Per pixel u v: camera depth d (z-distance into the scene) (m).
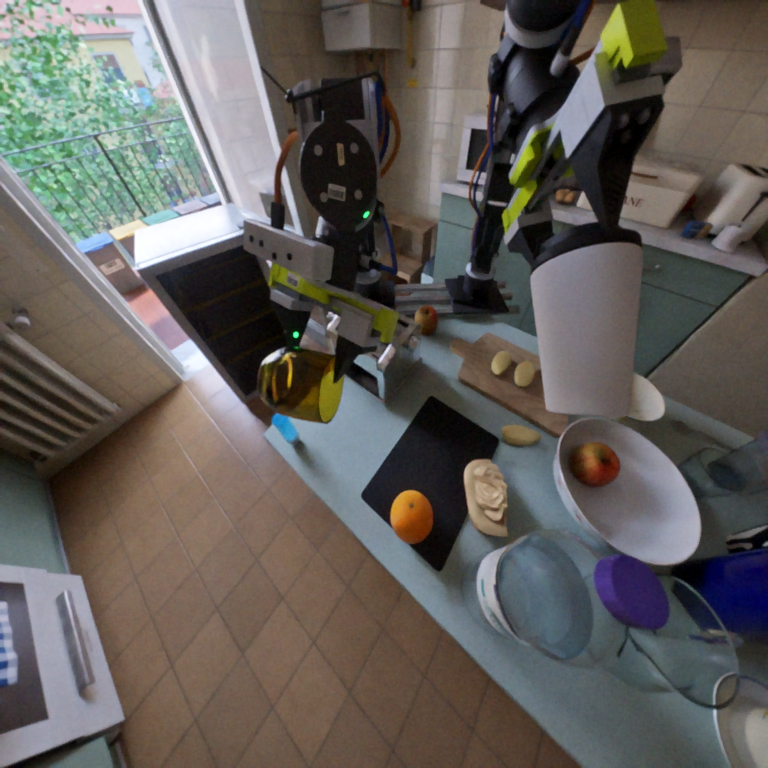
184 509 1.171
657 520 0.415
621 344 0.179
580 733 0.292
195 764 0.712
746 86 0.850
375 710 0.791
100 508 1.169
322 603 0.962
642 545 0.395
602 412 0.184
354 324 0.260
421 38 1.368
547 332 0.210
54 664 0.675
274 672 0.844
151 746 0.730
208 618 0.931
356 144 0.178
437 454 0.517
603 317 0.179
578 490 0.464
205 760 0.718
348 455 0.521
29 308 0.989
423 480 0.485
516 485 0.479
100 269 2.134
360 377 0.627
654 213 0.959
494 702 0.797
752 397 1.007
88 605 0.901
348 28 1.305
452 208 1.402
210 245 0.986
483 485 0.439
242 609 0.949
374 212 0.256
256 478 1.262
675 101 0.974
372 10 1.218
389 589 0.988
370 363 0.523
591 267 0.180
